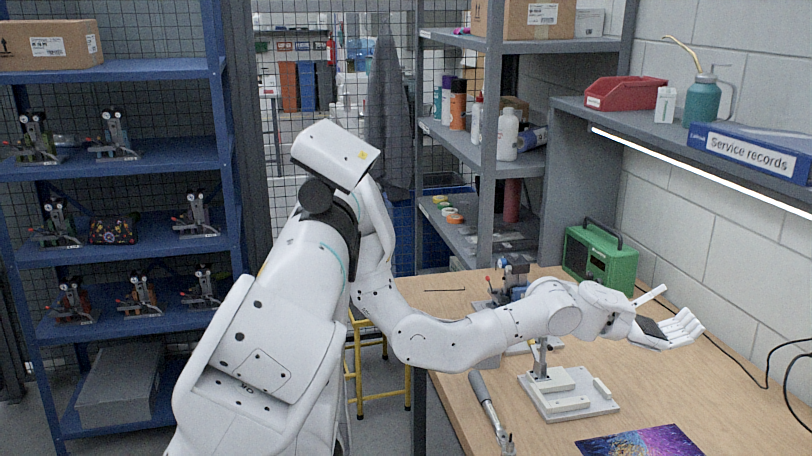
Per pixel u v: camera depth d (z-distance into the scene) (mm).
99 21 2363
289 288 677
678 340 1201
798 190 965
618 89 1544
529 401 1316
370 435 2542
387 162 2811
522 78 2642
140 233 2345
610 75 1964
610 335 1175
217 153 2234
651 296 1283
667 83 1575
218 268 2838
